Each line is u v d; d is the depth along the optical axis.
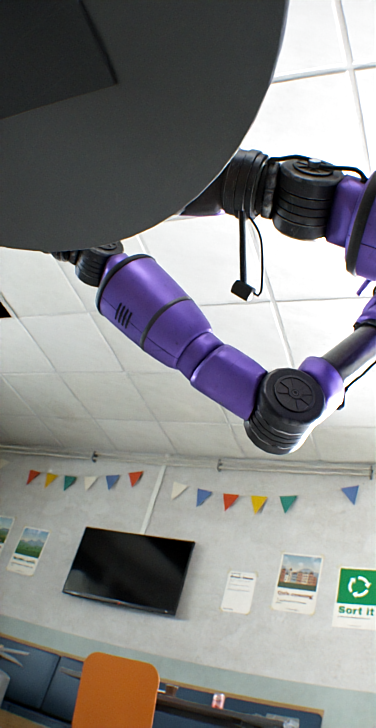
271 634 3.478
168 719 3.239
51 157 0.580
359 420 3.668
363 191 0.598
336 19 1.804
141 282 0.971
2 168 0.607
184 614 3.758
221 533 4.091
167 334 0.949
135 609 3.893
